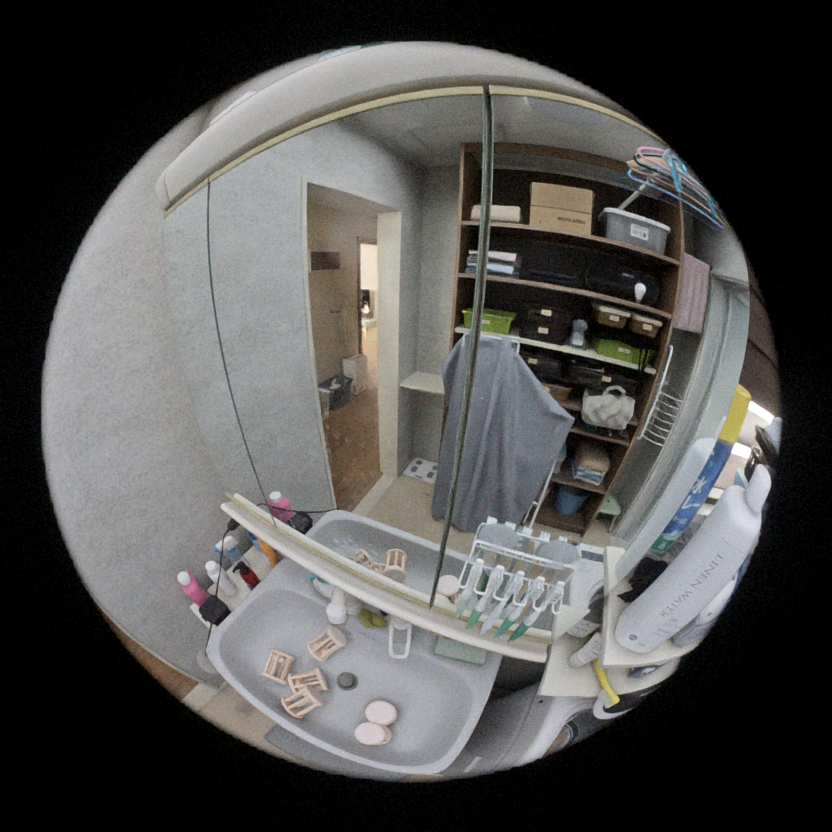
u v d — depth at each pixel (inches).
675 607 5.36
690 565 5.33
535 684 19.79
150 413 22.12
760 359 7.20
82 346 13.07
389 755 13.39
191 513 28.39
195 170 8.47
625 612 8.30
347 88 4.91
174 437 25.35
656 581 7.25
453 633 14.66
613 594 9.80
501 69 3.20
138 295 17.79
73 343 11.80
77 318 11.51
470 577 10.25
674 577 5.96
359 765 19.63
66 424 12.14
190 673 23.45
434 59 3.43
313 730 14.73
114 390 17.70
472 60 3.15
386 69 4.09
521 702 19.24
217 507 32.33
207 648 19.01
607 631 8.23
